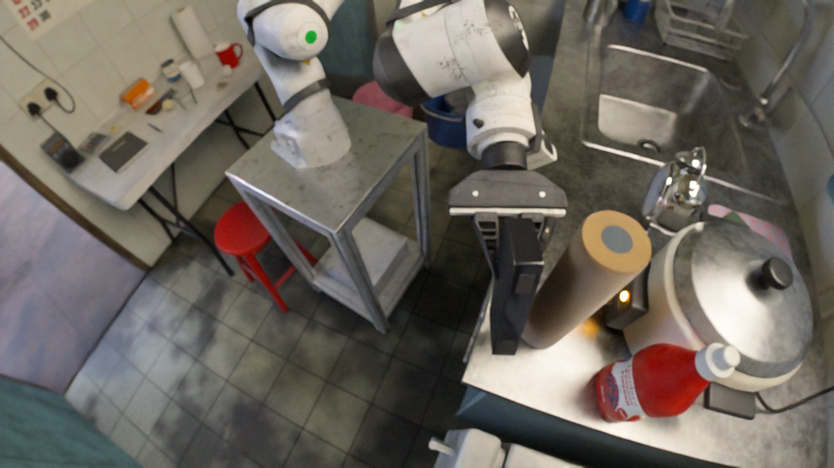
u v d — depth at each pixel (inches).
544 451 40.49
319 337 53.93
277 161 32.99
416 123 33.86
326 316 55.95
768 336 10.23
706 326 11.44
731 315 11.10
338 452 43.57
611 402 13.90
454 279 57.26
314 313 56.48
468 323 52.56
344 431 45.20
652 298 14.30
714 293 11.80
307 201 29.41
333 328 54.59
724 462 12.21
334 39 77.10
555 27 54.96
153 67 54.15
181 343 55.40
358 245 51.87
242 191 34.72
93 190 38.80
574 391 15.88
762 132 24.43
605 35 36.07
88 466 33.06
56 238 75.29
